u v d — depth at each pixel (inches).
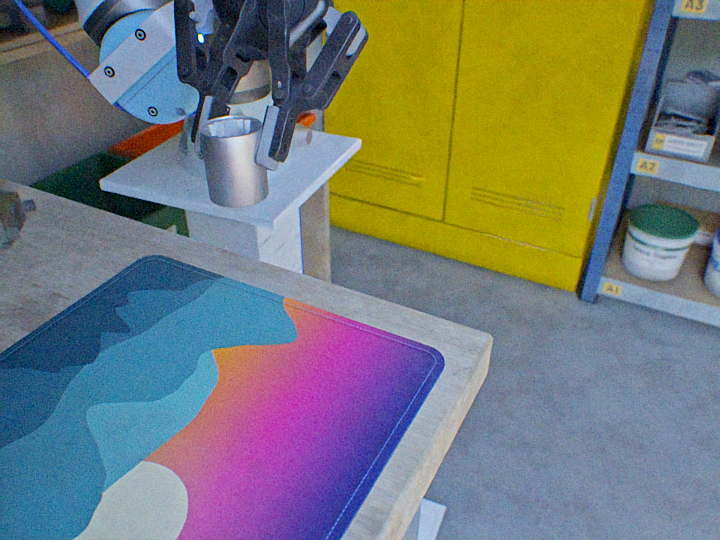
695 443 58.93
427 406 15.19
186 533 12.30
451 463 57.02
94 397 15.25
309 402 15.14
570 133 68.42
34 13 38.10
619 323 73.35
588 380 65.71
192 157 27.04
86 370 16.01
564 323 73.33
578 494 54.37
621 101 65.18
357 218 88.52
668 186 84.51
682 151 63.84
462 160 76.22
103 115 52.00
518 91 68.77
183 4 16.58
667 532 51.41
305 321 17.64
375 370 16.05
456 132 74.72
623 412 62.08
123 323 17.55
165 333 17.20
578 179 70.60
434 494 54.34
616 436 59.61
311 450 13.97
